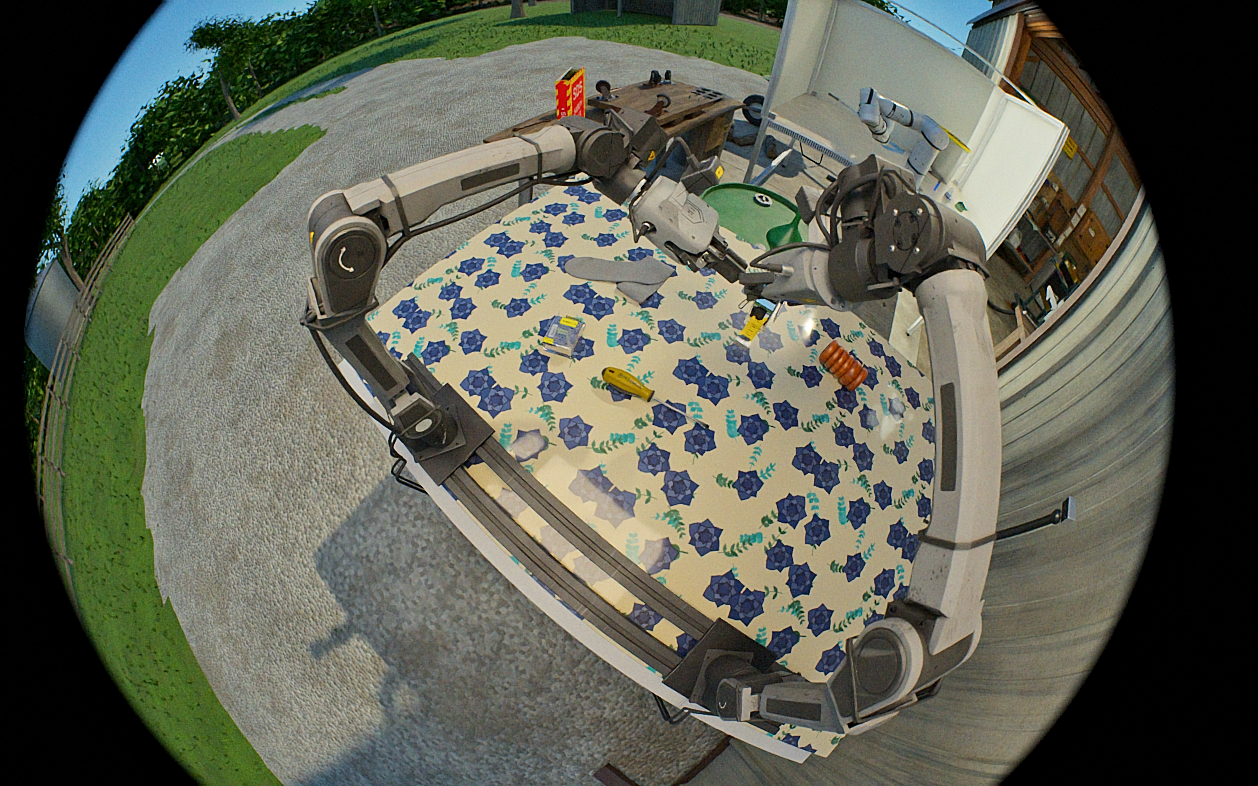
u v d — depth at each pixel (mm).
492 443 581
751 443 626
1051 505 322
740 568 520
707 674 386
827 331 751
